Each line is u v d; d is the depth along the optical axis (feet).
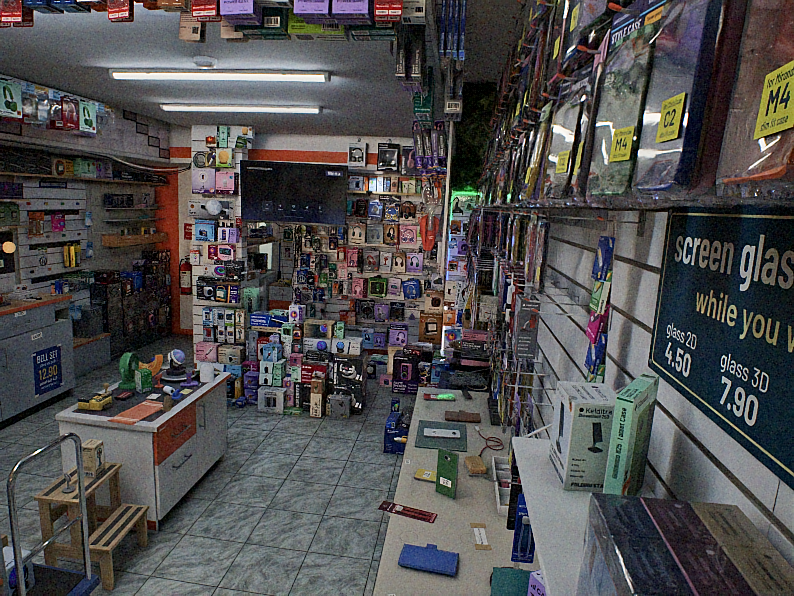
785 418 1.571
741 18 1.060
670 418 2.495
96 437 8.736
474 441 6.808
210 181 16.033
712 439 2.054
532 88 3.608
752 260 1.822
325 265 19.737
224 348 15.537
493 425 7.345
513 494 4.265
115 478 8.349
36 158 14.063
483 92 9.054
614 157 1.621
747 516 1.761
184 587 7.694
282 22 4.485
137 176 18.894
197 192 16.135
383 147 16.818
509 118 5.312
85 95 11.737
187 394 9.973
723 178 0.905
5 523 8.823
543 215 3.862
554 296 5.557
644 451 2.318
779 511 1.589
